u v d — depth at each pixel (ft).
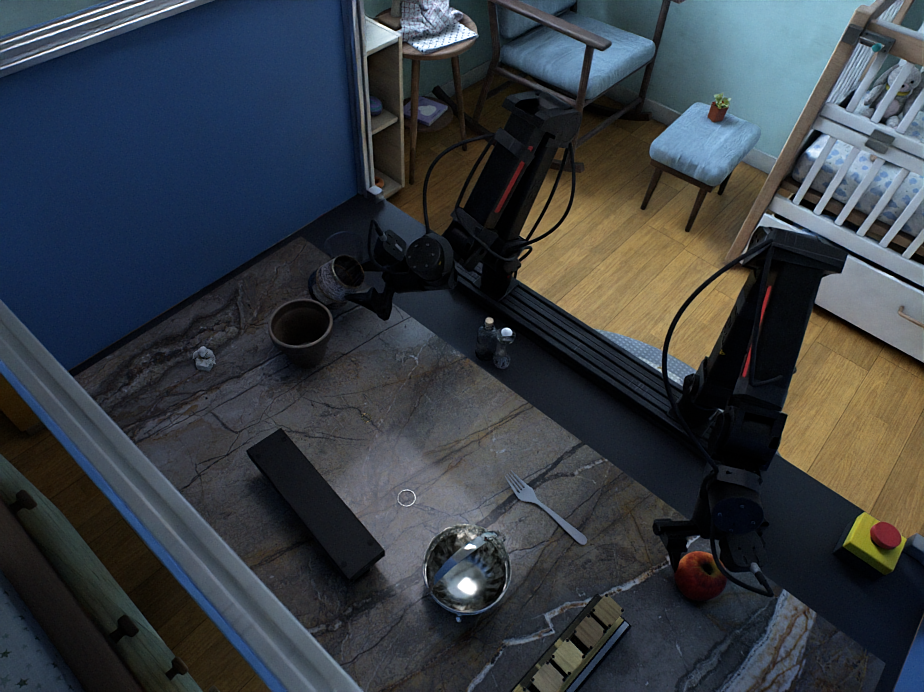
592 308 7.577
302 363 3.859
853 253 7.591
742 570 2.752
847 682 2.997
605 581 3.231
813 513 3.526
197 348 3.999
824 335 7.495
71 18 2.801
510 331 3.771
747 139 8.007
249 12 3.461
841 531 3.469
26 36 2.704
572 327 4.137
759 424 2.698
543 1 8.563
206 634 5.180
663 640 3.071
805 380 7.073
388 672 2.927
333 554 3.000
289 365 3.954
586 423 3.812
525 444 3.693
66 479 5.937
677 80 9.536
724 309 7.672
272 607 1.337
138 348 3.977
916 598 3.265
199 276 4.239
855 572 3.333
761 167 9.392
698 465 3.675
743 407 2.682
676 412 2.662
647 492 3.545
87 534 5.632
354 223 4.792
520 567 3.254
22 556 2.593
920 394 7.032
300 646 1.293
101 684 2.327
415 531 3.343
